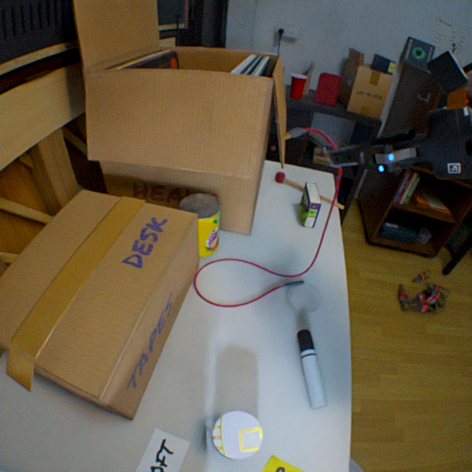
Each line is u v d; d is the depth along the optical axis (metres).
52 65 0.372
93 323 0.278
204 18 1.076
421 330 1.252
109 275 0.328
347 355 0.411
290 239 0.595
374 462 0.801
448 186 1.522
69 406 0.311
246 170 0.437
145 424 0.314
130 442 0.293
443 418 0.903
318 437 0.318
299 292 0.497
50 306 0.283
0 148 0.325
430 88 1.015
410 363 1.118
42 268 0.322
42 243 0.353
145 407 0.331
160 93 0.390
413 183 1.351
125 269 0.337
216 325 0.437
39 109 0.384
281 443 0.311
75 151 0.589
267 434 0.320
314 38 1.345
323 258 0.563
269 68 0.628
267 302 0.477
